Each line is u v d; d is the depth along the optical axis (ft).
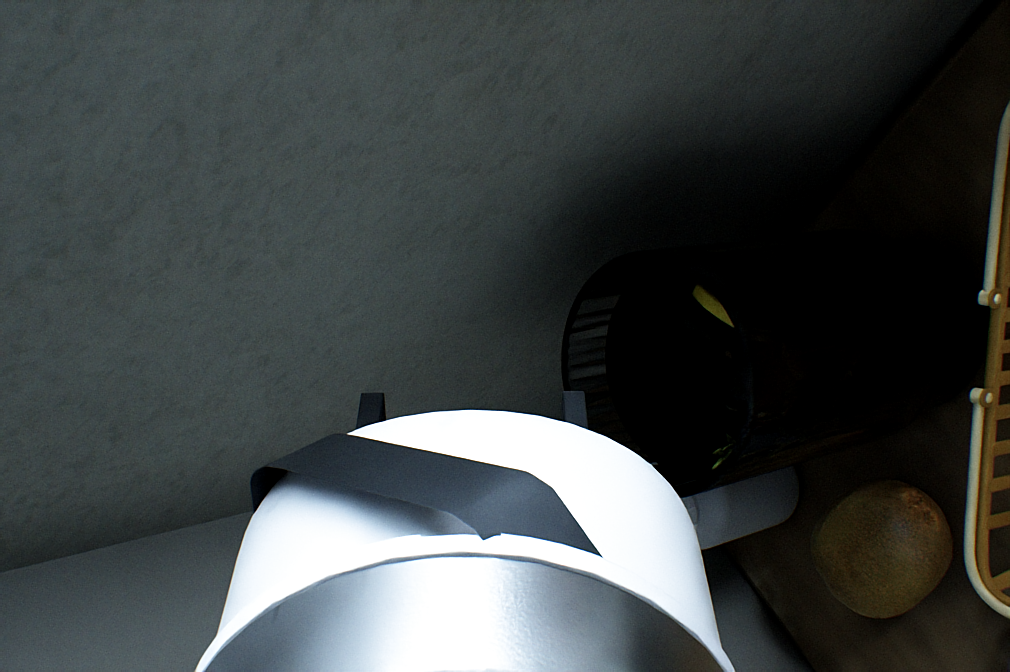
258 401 1.469
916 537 1.666
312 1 1.043
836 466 1.868
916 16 1.595
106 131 1.035
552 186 1.448
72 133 1.018
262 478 0.711
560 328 1.737
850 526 1.703
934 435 1.756
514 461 0.667
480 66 1.217
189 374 1.355
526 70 1.259
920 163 1.723
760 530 1.904
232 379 1.405
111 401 1.319
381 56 1.134
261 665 0.525
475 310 1.573
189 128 1.079
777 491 1.869
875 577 1.689
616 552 0.628
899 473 1.800
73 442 1.341
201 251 1.210
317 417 1.570
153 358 1.300
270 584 0.629
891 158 1.751
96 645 1.456
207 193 1.152
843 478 1.862
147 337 1.268
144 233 1.149
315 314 1.393
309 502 0.668
